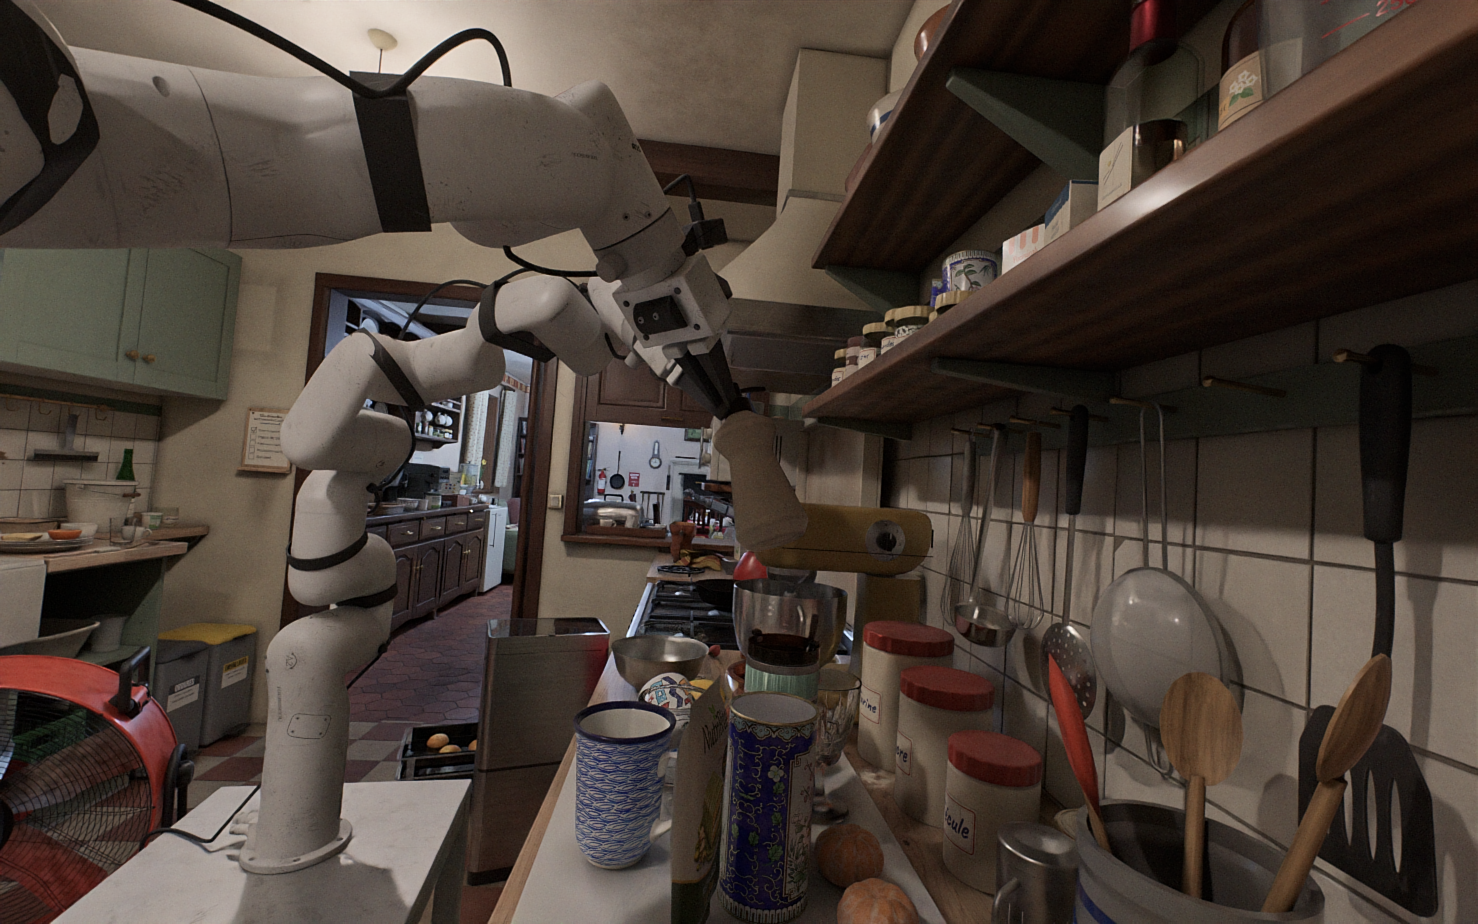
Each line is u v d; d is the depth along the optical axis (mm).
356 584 871
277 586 2924
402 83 312
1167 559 581
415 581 4561
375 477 881
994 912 477
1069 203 538
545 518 3050
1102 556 716
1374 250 355
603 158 395
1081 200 536
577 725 551
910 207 1073
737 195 2420
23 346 1996
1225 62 592
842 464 1793
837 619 1015
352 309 4123
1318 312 465
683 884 428
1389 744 361
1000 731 912
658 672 995
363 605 936
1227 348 567
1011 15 635
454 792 1017
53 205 255
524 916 479
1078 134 723
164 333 2526
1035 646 838
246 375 2950
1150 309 485
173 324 2566
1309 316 475
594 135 390
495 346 807
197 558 2897
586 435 3146
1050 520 825
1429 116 237
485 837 1883
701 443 2502
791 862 493
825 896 527
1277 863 381
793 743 495
